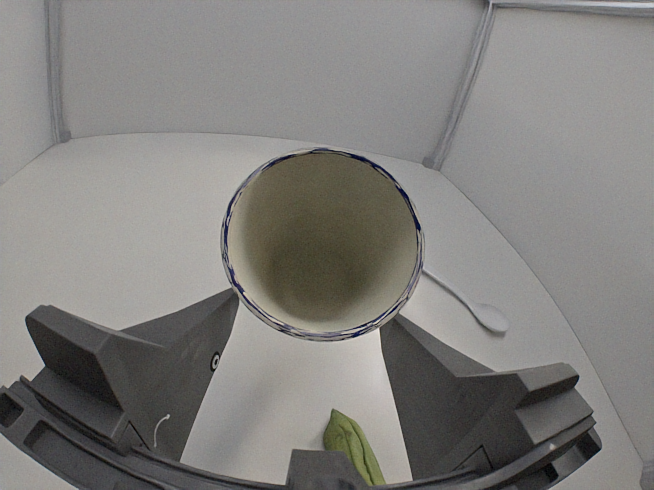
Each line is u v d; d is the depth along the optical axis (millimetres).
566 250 365
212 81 513
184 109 539
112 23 312
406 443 73
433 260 385
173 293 235
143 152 453
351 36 500
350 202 133
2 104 190
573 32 238
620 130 214
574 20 222
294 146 623
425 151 754
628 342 198
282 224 145
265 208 120
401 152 745
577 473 118
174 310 221
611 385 206
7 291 137
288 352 223
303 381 204
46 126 364
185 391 63
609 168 255
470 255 425
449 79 601
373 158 689
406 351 87
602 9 151
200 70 485
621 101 195
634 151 195
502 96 498
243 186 95
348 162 108
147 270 246
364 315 104
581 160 316
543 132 400
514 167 496
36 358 117
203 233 314
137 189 351
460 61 563
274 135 645
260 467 137
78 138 466
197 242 299
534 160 437
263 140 616
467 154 652
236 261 94
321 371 215
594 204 297
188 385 65
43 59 256
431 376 71
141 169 399
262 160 519
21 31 159
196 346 70
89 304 187
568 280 355
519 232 489
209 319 78
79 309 178
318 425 175
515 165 493
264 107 589
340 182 122
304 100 598
